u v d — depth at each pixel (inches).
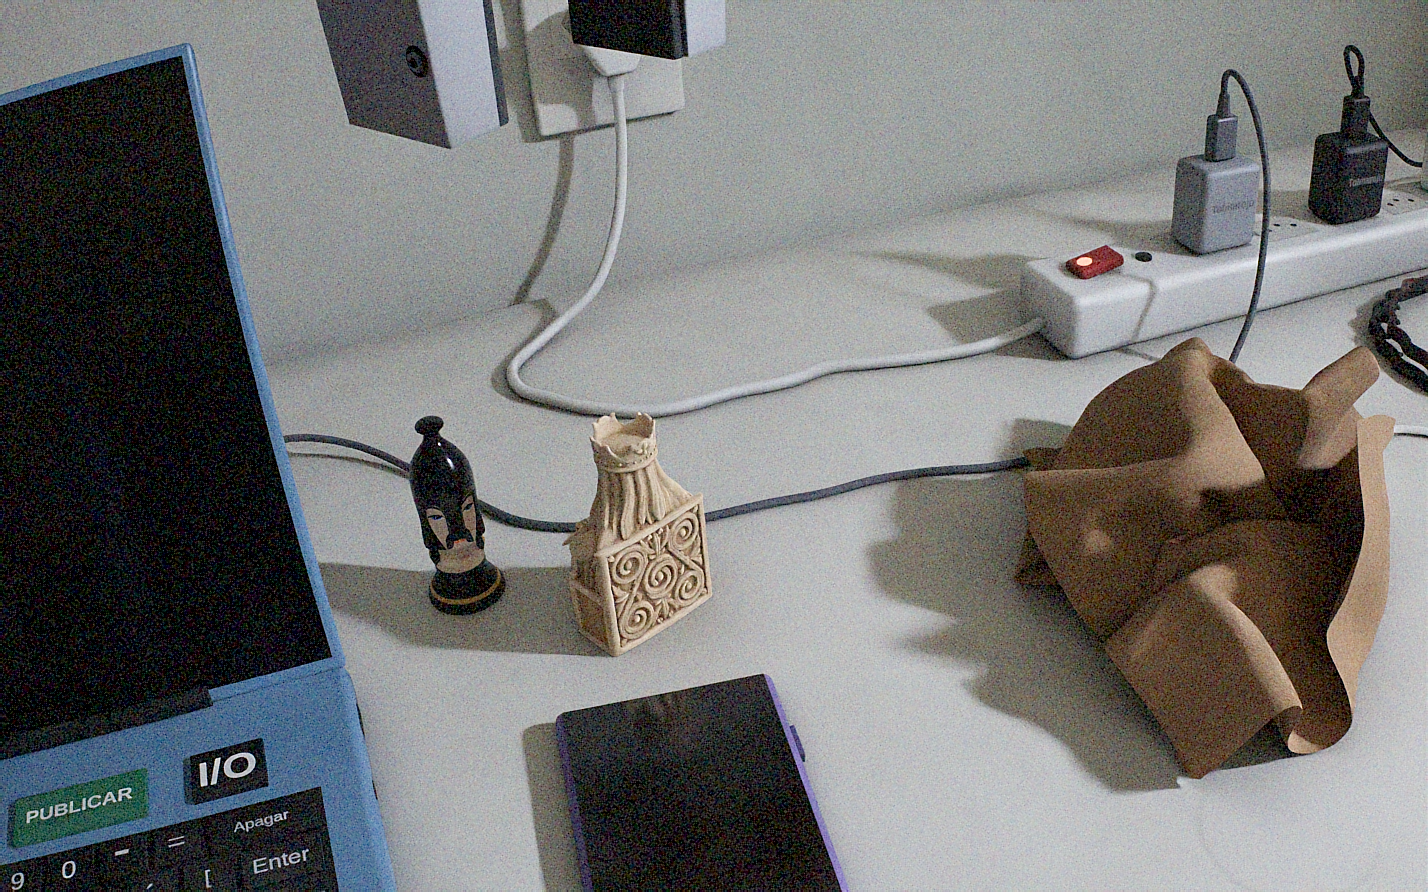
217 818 15.02
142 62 14.85
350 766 15.78
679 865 14.45
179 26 22.71
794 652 17.88
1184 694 15.41
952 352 24.15
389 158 25.61
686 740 16.13
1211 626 15.27
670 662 17.91
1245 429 17.60
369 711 17.46
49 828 14.87
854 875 14.55
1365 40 32.66
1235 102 32.19
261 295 26.10
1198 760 15.06
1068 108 30.54
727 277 28.04
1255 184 23.85
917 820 15.16
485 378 25.12
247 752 15.95
